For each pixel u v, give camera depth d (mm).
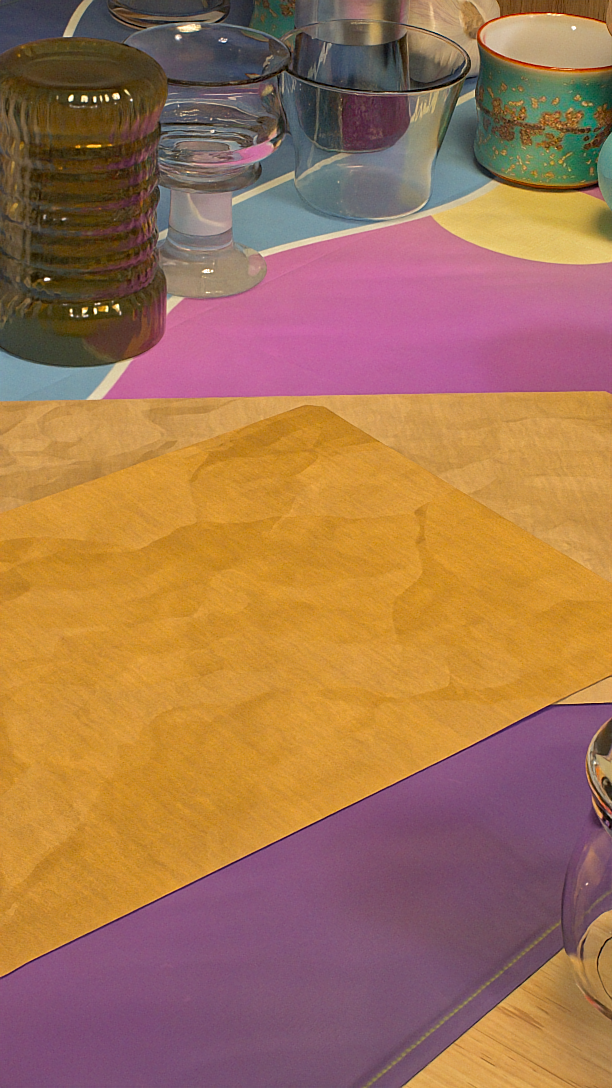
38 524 896
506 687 821
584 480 948
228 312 1061
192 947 704
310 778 775
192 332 1043
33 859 733
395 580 876
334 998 689
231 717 800
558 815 766
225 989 690
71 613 847
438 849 749
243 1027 677
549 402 1001
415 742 793
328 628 847
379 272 1104
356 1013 684
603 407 999
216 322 1052
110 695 806
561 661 836
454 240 1138
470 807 768
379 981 696
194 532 897
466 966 703
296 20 1207
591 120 1171
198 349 1029
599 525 919
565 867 744
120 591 861
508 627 853
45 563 874
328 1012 684
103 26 1365
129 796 762
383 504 922
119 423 968
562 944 714
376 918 720
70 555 879
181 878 729
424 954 707
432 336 1051
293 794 767
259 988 691
